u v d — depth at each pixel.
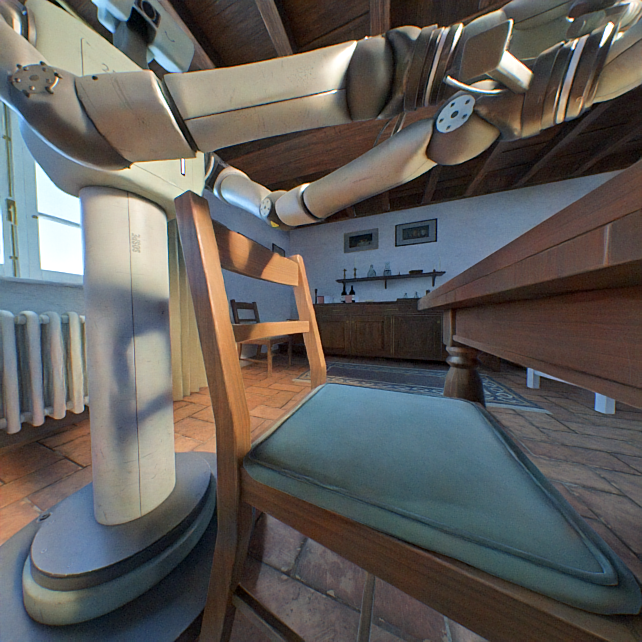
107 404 0.416
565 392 1.430
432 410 0.407
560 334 0.201
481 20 0.184
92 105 0.200
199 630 0.346
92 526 0.421
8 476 0.698
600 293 0.163
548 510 0.196
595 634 0.131
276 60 0.210
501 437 0.319
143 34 0.427
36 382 0.836
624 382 0.146
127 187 0.406
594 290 0.171
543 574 0.153
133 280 0.427
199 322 0.292
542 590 0.148
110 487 0.422
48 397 0.925
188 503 0.472
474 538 0.174
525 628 0.146
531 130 0.189
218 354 0.279
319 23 0.996
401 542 0.185
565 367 0.190
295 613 0.371
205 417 1.103
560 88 0.162
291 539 0.494
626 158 1.872
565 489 0.631
